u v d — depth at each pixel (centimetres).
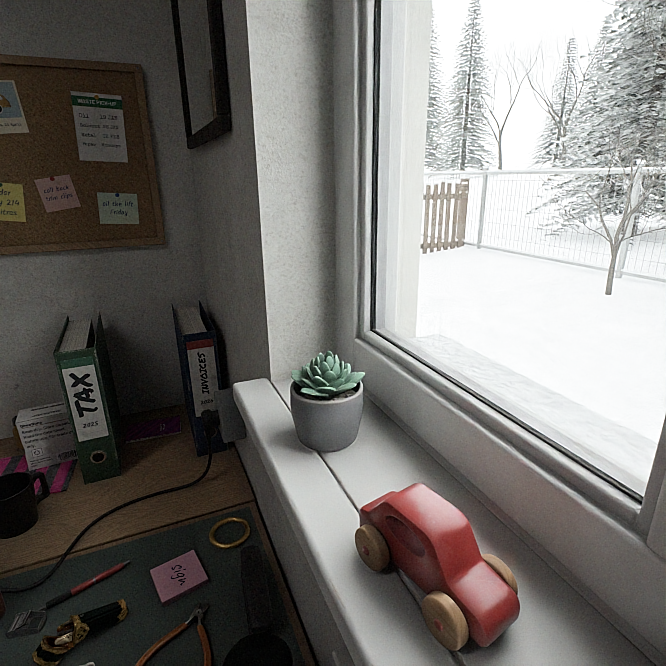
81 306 115.8
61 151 103.5
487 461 38.9
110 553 80.9
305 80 55.0
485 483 39.5
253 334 72.9
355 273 58.8
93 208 109.4
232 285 84.7
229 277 86.5
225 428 92.0
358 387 49.9
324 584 33.9
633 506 28.3
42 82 98.4
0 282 107.2
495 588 28.6
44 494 91.7
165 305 124.0
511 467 36.2
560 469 32.8
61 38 98.3
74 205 107.5
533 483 34.2
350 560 34.9
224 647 64.4
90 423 95.7
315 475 44.8
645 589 26.9
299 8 52.4
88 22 99.3
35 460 103.6
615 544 28.3
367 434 51.7
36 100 99.0
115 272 116.5
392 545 32.7
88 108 103.0
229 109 65.5
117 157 108.1
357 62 50.8
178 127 112.3
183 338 98.1
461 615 27.3
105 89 103.3
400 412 52.2
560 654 27.8
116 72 103.1
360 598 31.7
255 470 90.9
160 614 69.4
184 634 66.3
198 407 104.4
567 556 32.1
